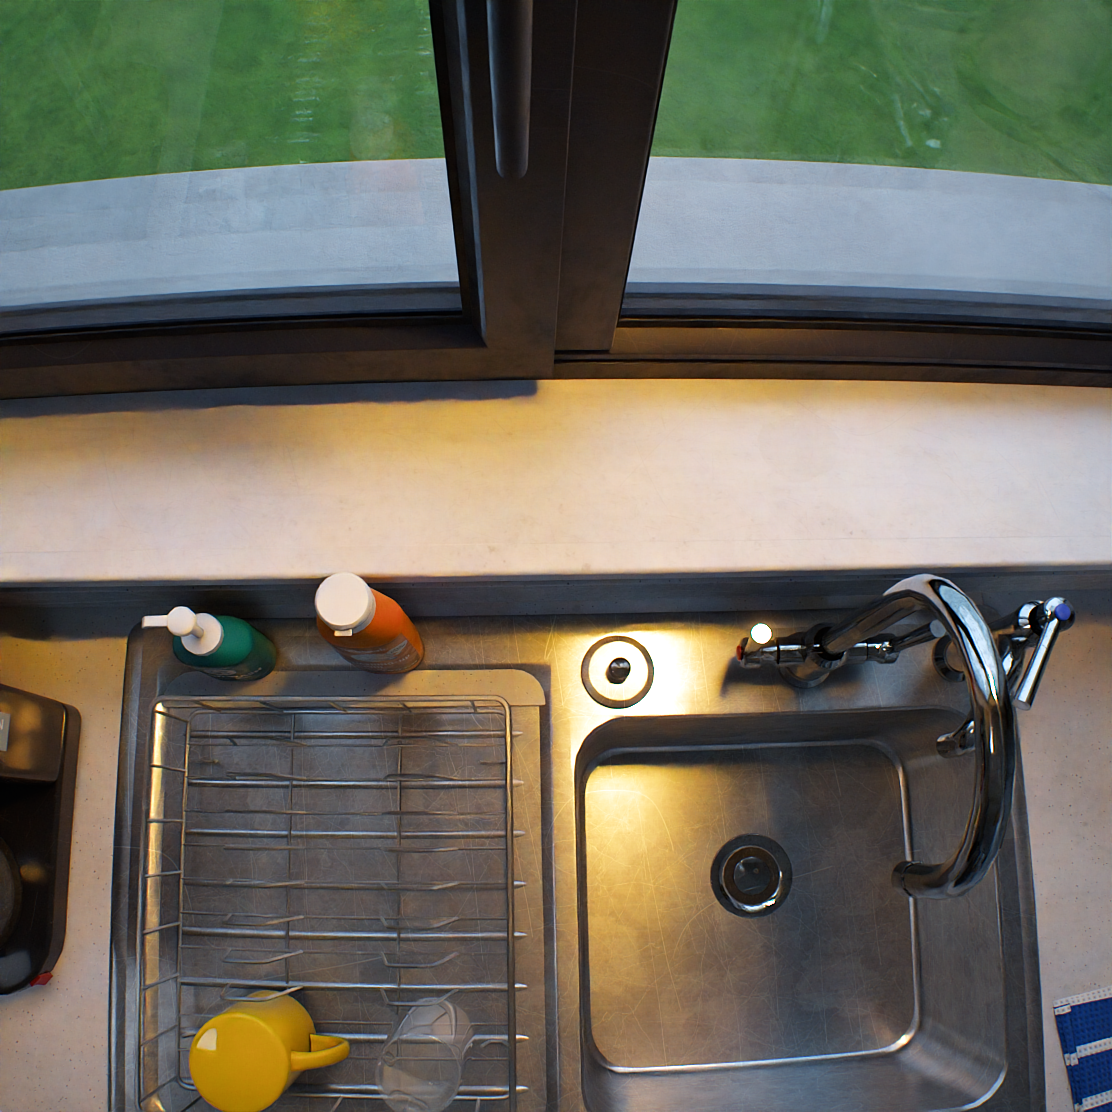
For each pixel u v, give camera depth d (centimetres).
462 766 82.5
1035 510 74.5
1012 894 78.4
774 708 83.4
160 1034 69.4
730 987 92.1
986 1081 75.0
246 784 81.5
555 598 85.2
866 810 97.3
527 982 77.1
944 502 74.6
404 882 77.3
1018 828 80.0
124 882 78.4
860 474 75.3
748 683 84.1
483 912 78.8
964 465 75.6
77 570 72.5
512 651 84.8
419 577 73.1
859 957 92.8
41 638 85.1
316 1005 76.3
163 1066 74.4
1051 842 79.9
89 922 77.6
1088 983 76.1
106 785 81.2
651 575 73.7
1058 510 74.5
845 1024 90.8
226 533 73.5
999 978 76.9
